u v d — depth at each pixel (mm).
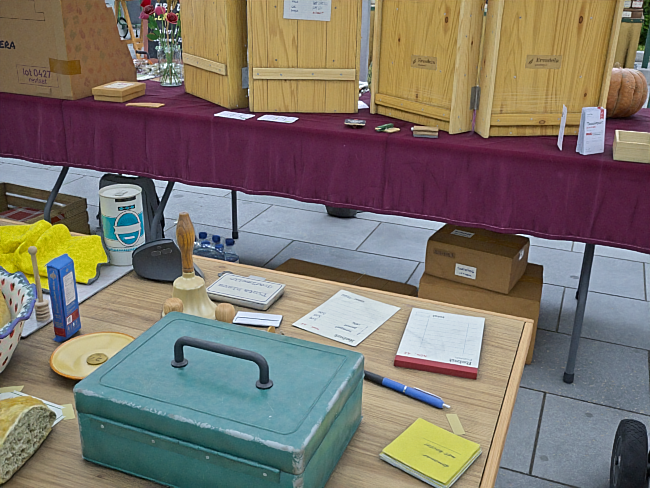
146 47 7000
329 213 3550
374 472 728
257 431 643
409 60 2184
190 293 996
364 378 887
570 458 1880
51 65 2421
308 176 2174
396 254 3122
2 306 910
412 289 2700
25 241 1151
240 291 1075
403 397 851
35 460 736
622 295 2791
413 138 2045
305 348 779
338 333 989
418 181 2055
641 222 1867
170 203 3683
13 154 2584
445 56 2071
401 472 729
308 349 777
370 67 2414
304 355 765
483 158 1964
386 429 794
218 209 3614
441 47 2075
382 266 2999
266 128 2184
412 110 2206
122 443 703
